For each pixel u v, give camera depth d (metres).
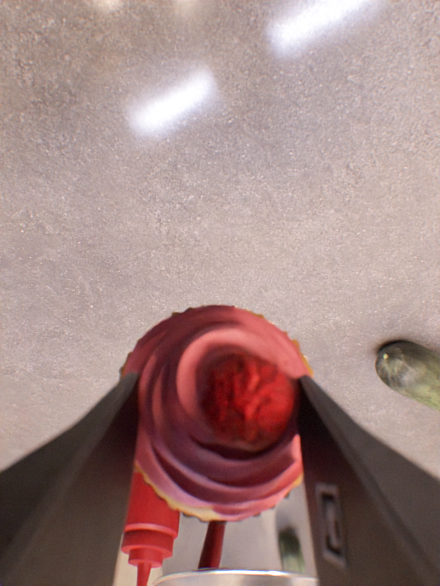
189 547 0.420
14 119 0.272
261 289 0.367
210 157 0.284
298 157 0.280
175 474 0.101
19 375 0.482
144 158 0.286
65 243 0.342
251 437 0.077
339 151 0.276
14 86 0.257
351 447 0.069
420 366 0.370
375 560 0.056
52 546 0.055
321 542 0.081
